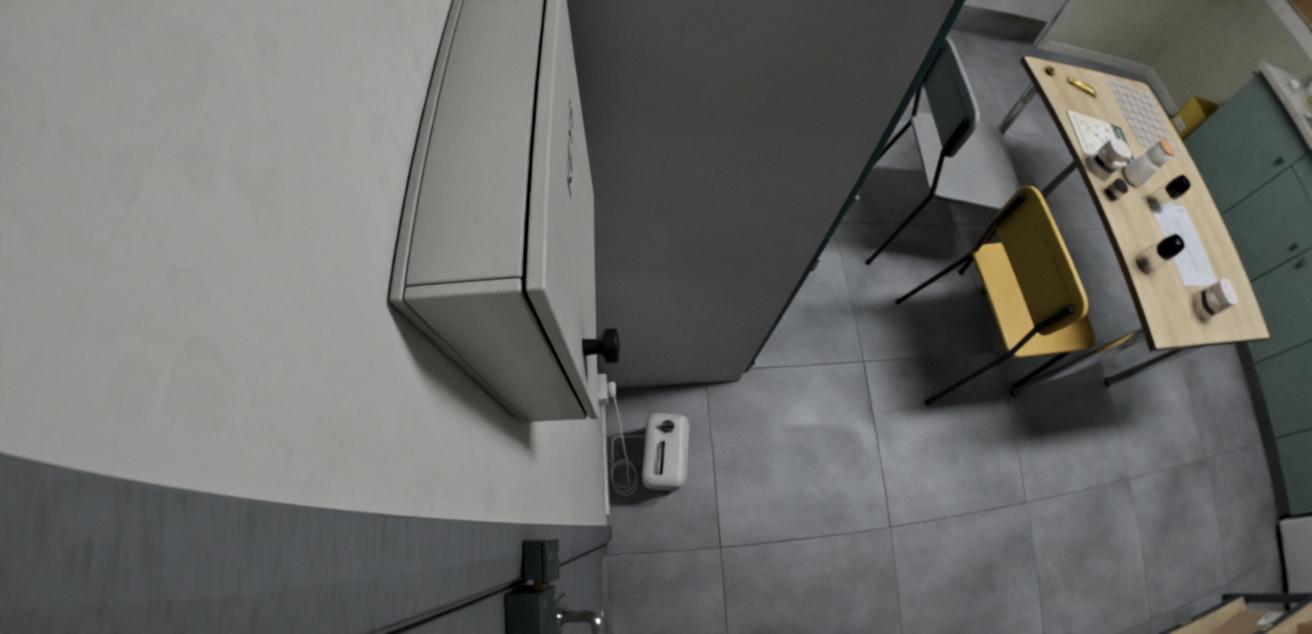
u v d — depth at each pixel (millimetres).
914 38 484
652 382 1729
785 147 665
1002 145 1621
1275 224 1536
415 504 259
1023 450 1702
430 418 292
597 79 539
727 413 1750
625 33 482
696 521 1627
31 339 66
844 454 1702
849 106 590
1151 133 1343
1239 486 1618
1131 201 1226
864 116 606
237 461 131
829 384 1787
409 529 221
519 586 468
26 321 65
